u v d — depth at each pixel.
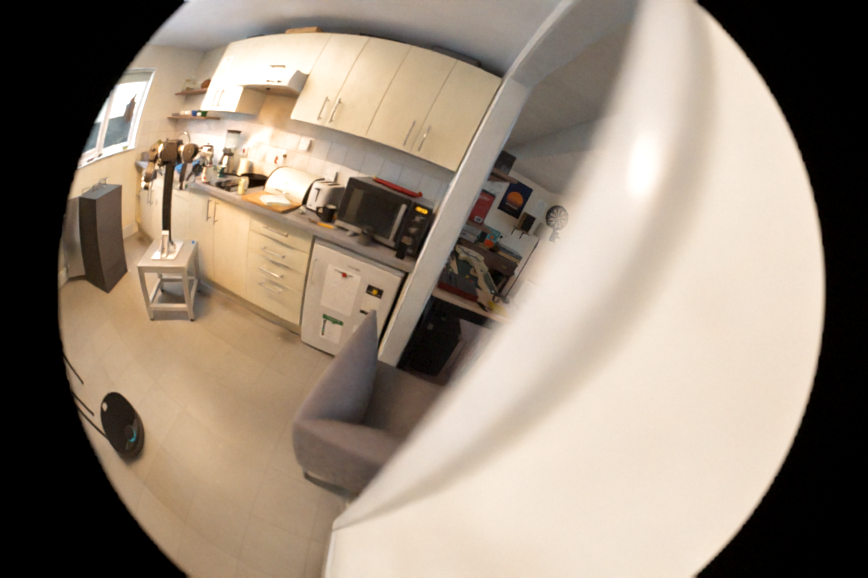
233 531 0.316
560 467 0.063
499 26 0.631
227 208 1.084
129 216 0.833
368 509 0.223
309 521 0.603
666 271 0.054
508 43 0.757
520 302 0.118
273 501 0.594
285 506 0.607
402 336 1.369
